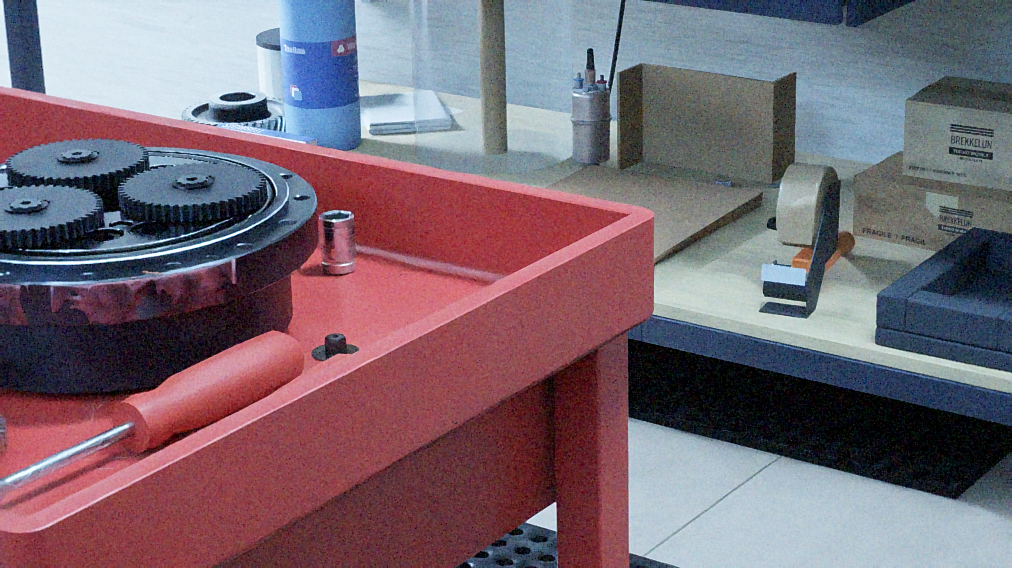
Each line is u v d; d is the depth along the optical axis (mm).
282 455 925
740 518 2735
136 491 854
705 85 3387
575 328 1100
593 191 3294
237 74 4288
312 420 938
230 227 1081
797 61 3548
